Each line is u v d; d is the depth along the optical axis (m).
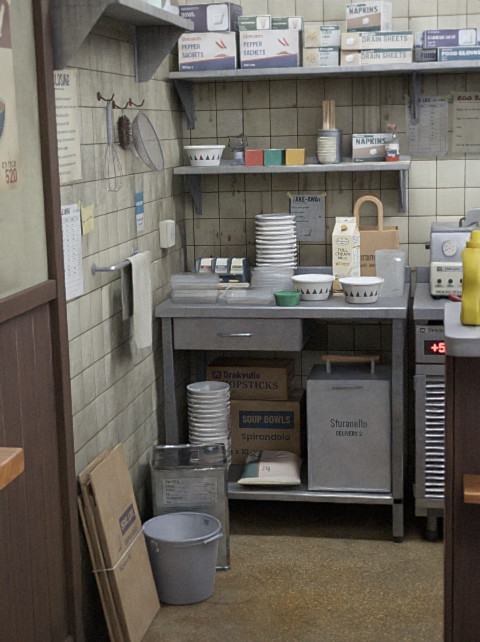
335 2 3.891
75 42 2.641
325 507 3.995
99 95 3.047
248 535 3.741
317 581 3.349
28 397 2.551
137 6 2.754
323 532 3.750
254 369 3.956
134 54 3.412
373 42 3.707
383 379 3.601
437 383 3.526
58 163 2.678
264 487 3.741
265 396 3.964
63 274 2.717
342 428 3.632
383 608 3.151
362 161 3.844
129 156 3.374
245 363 4.021
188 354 4.187
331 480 3.669
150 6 2.878
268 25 3.761
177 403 4.016
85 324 2.959
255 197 4.064
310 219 4.037
